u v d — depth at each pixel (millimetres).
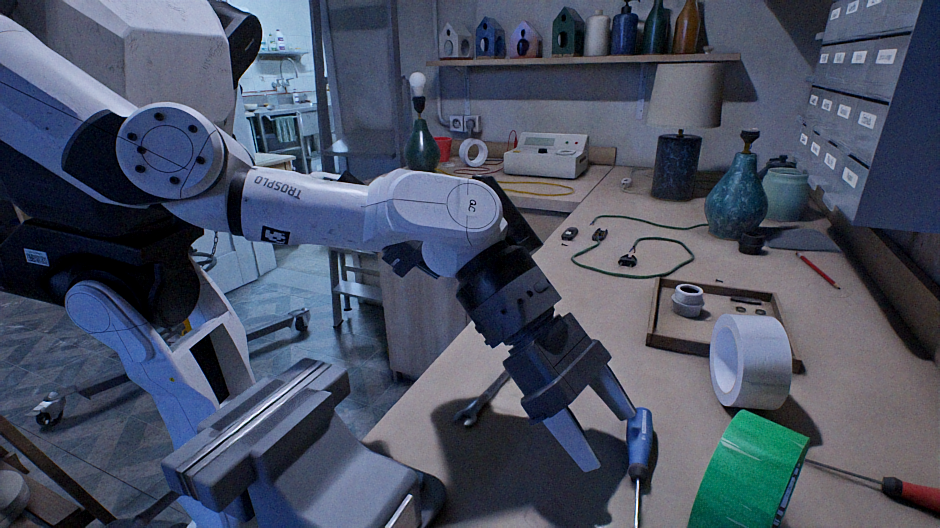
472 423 530
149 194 386
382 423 540
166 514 1471
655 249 1028
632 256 983
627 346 677
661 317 743
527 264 456
